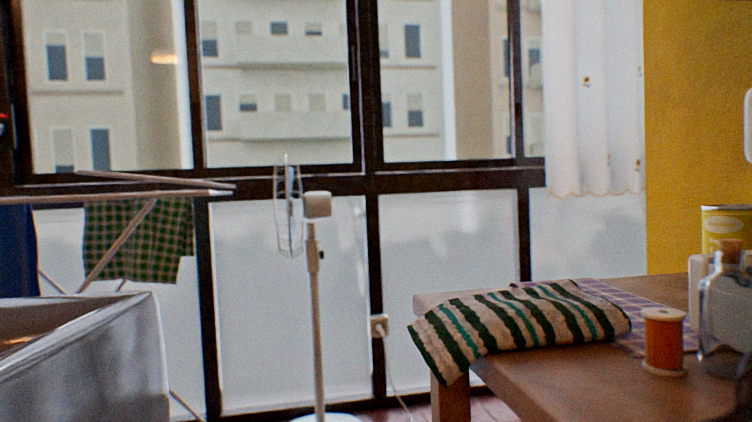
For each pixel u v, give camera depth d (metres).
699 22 0.858
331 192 1.939
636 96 2.004
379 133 2.021
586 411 0.312
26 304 0.936
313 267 1.715
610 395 0.333
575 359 0.403
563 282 0.519
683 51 0.895
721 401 0.318
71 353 0.679
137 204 1.497
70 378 0.668
